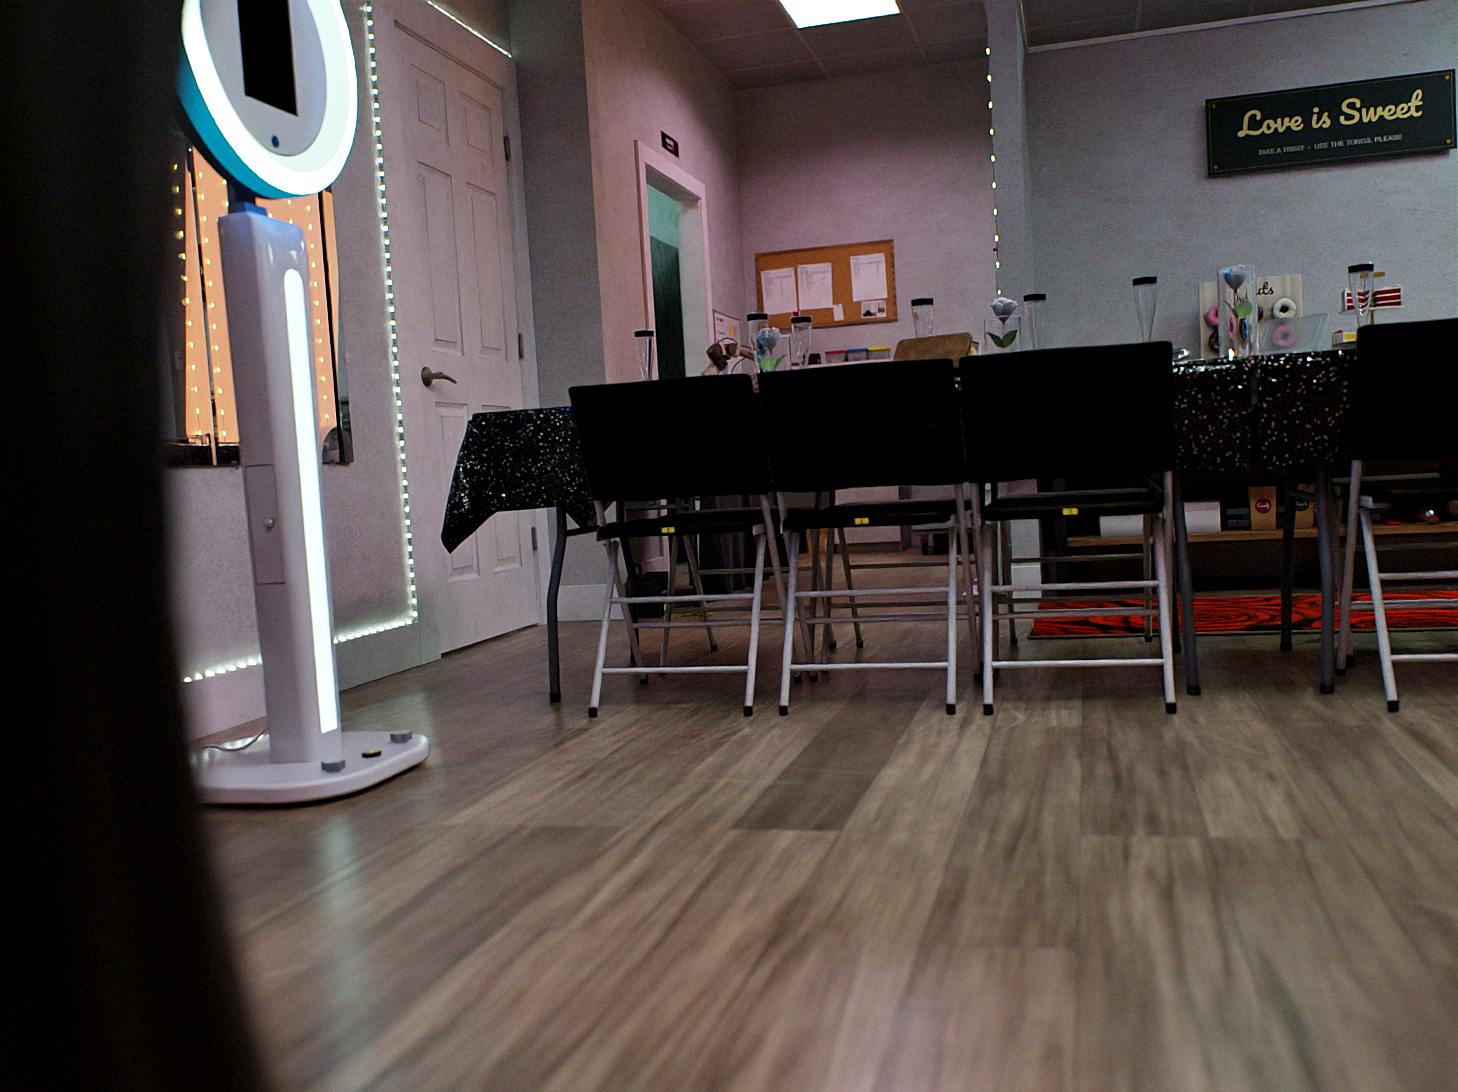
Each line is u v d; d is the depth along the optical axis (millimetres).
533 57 4993
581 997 1434
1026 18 7203
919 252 8056
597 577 5095
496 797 2358
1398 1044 1214
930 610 4782
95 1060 314
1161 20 7374
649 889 1790
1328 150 5082
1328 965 1402
